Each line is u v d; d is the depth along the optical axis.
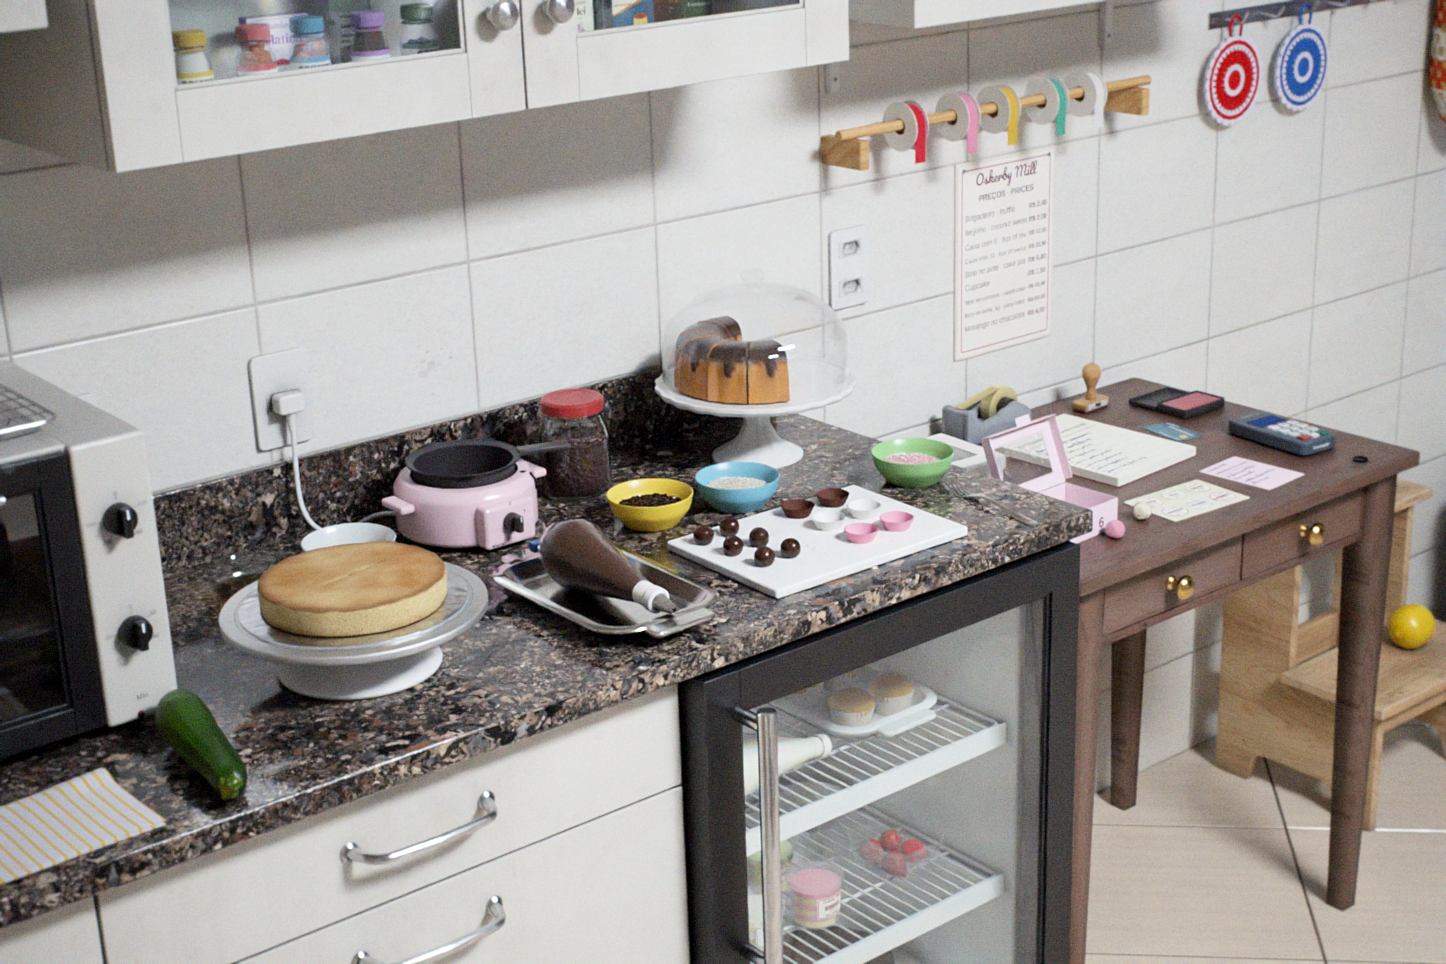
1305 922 3.376
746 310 3.003
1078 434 3.240
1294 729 3.719
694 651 2.250
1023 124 3.271
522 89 2.308
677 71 2.436
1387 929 3.348
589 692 2.168
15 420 2.006
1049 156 3.316
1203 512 2.939
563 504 2.700
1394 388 4.108
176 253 2.431
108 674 2.062
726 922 2.379
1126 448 3.169
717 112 2.883
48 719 2.031
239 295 2.495
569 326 2.812
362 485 2.656
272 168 2.482
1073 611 2.642
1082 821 2.887
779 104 2.950
